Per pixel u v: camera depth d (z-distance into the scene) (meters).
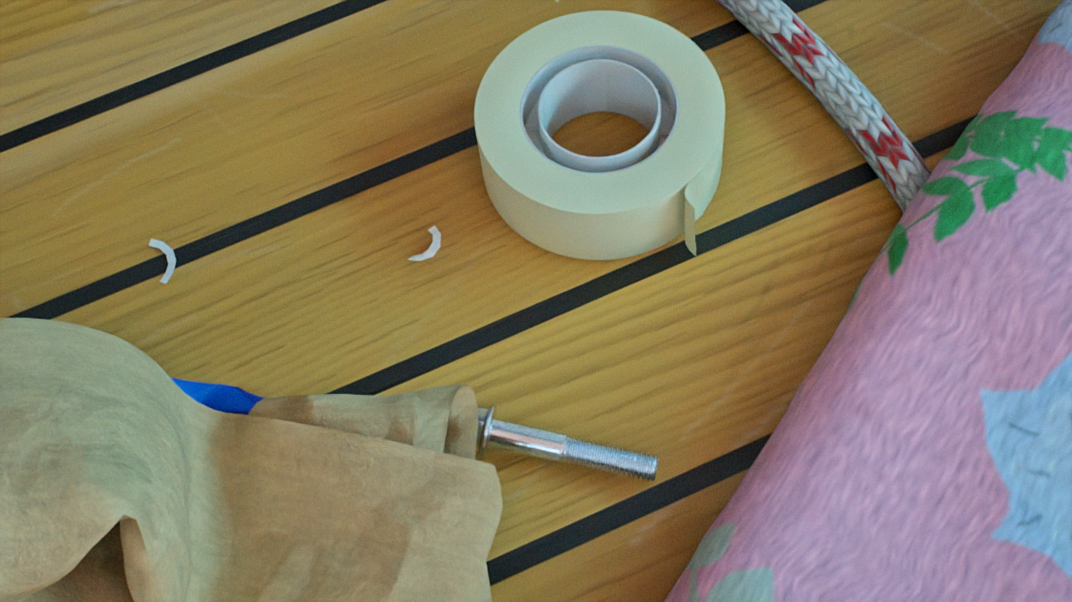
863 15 0.391
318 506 0.318
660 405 0.344
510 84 0.364
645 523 0.331
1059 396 0.318
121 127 0.391
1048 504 0.311
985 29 0.387
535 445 0.333
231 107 0.392
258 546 0.324
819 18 0.392
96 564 0.323
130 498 0.284
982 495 0.313
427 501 0.309
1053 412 0.318
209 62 0.399
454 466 0.310
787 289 0.356
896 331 0.324
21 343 0.311
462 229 0.370
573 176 0.351
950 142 0.372
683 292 0.357
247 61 0.398
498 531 0.333
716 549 0.309
